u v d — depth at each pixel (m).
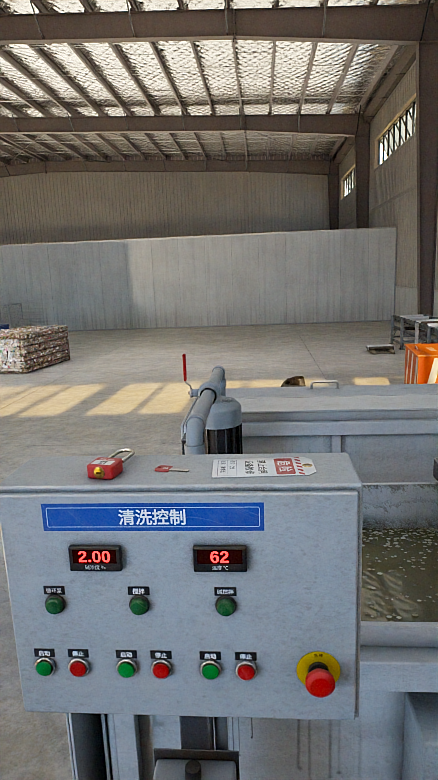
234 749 1.067
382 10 13.614
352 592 0.729
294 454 0.832
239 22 13.913
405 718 1.006
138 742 1.061
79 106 23.006
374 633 0.991
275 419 2.526
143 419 7.223
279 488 0.719
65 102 22.515
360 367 10.395
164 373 10.605
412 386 2.898
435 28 13.608
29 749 2.190
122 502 0.727
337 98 21.651
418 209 14.506
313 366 10.711
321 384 8.987
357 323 18.848
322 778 1.065
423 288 14.937
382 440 2.509
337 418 2.503
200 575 0.741
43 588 0.763
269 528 0.719
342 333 16.067
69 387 9.595
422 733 0.912
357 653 0.761
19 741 2.230
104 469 0.755
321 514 0.709
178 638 0.764
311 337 15.403
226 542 0.728
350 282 19.164
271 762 1.066
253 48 16.890
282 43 16.535
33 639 0.783
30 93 21.418
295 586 0.734
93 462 0.771
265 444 2.555
